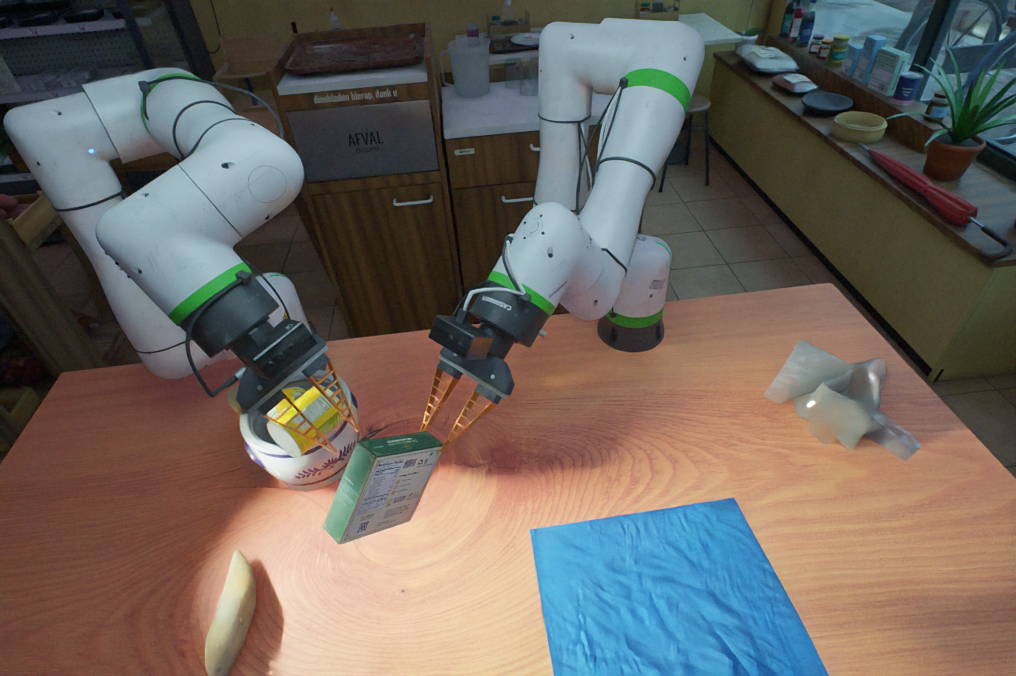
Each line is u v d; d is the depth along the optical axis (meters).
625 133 0.917
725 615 0.866
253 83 3.572
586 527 0.988
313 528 1.018
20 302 1.907
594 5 3.472
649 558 0.940
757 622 0.855
